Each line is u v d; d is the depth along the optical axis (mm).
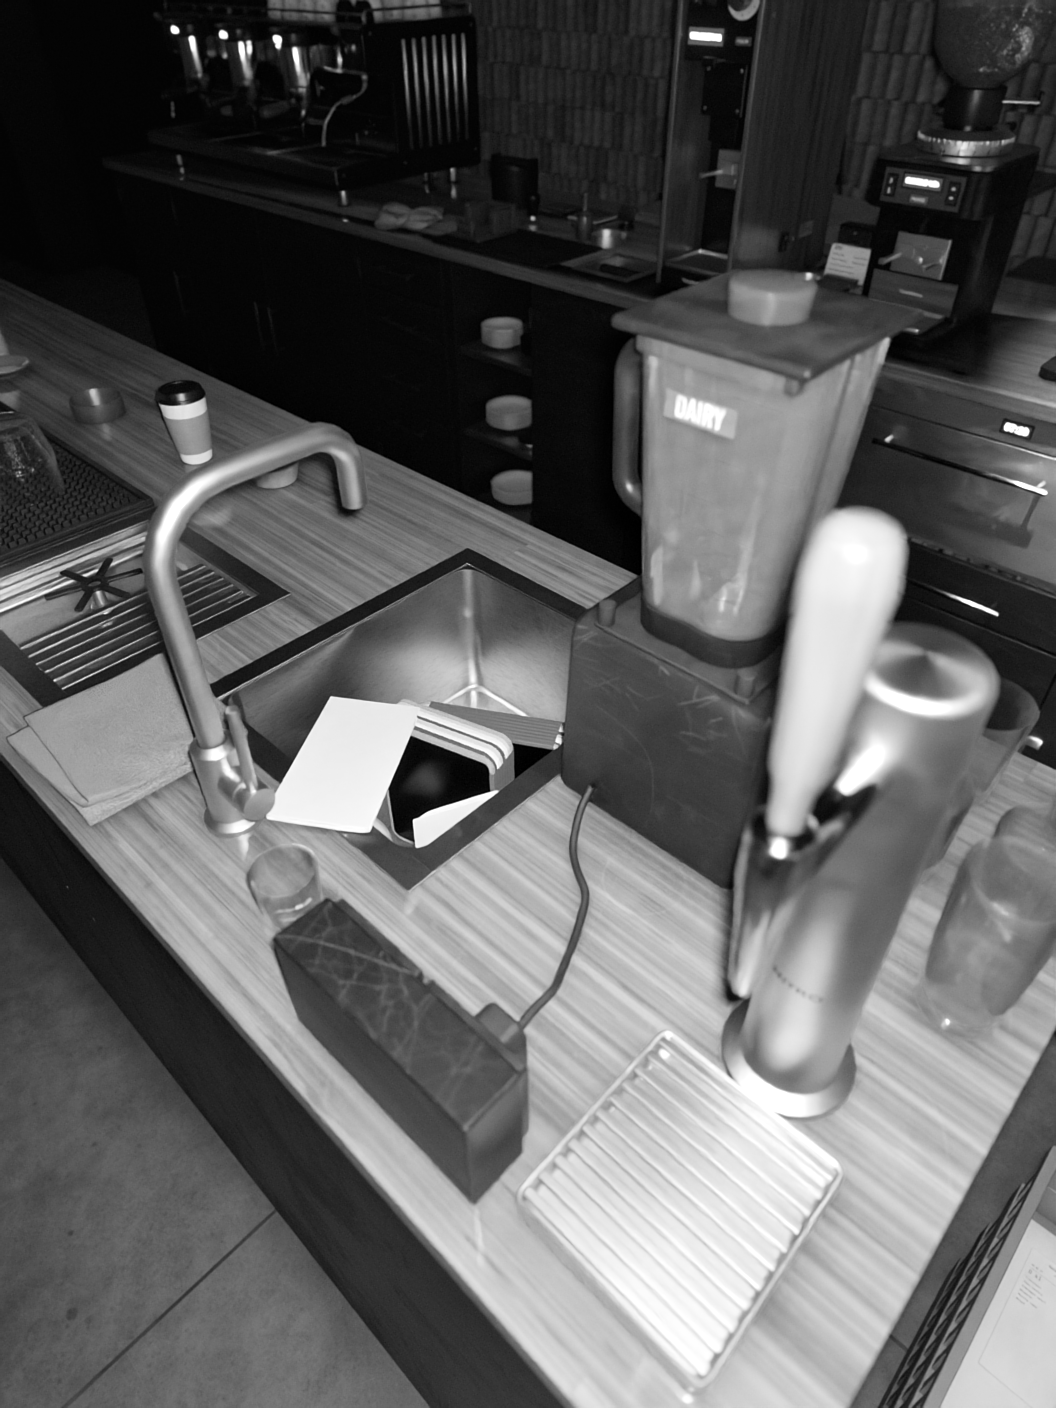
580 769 768
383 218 2585
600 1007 645
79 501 1222
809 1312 502
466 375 2724
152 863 750
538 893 722
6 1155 1505
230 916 708
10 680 937
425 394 2813
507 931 695
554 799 800
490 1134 509
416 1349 1046
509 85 5653
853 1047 620
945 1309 1083
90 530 1172
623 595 715
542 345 2381
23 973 1769
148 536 612
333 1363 1281
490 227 2463
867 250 2087
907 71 4131
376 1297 1075
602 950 681
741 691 609
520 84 5576
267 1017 642
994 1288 906
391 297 2708
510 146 5849
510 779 902
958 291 1820
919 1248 526
